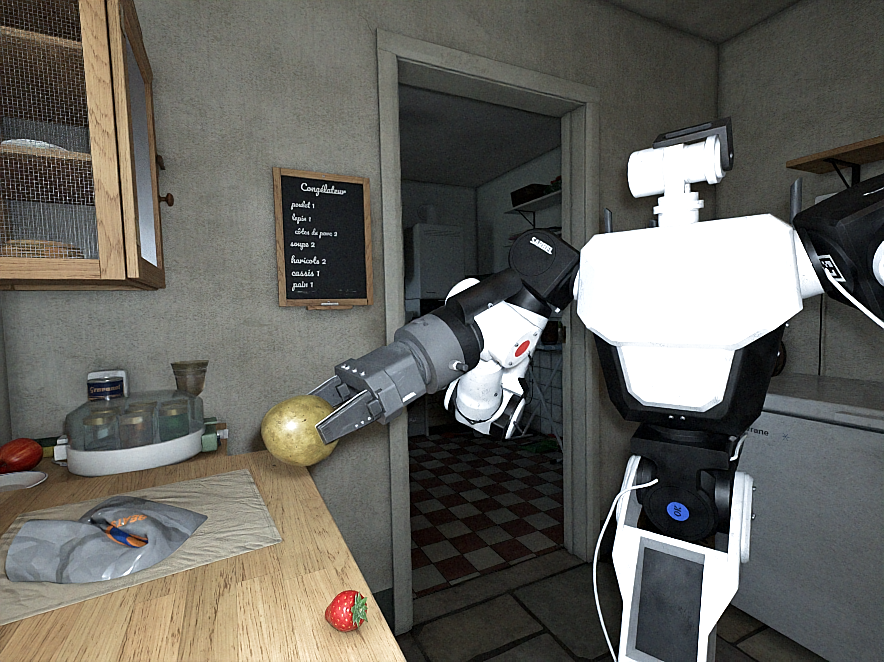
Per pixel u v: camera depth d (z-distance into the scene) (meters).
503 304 0.553
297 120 1.361
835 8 1.831
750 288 0.528
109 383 1.060
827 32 1.857
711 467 0.631
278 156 1.341
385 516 1.548
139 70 1.044
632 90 1.990
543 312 0.765
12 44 0.762
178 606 0.433
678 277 0.571
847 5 1.798
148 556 0.495
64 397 1.140
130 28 0.895
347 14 1.415
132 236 0.810
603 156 1.931
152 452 0.890
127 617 0.420
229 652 0.373
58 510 0.651
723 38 2.187
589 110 1.866
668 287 0.581
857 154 1.646
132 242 0.810
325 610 0.404
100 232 0.786
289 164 1.356
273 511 0.629
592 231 1.900
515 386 0.772
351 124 1.435
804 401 1.397
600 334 0.652
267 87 1.320
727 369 0.576
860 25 1.765
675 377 0.609
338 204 1.416
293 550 0.526
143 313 1.206
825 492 1.363
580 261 0.681
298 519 0.603
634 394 0.652
